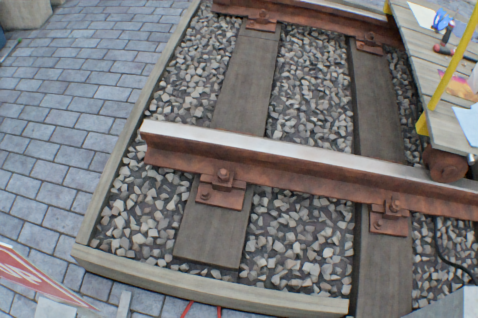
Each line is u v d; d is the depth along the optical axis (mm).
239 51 1661
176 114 1452
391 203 1106
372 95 1520
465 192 1032
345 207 1257
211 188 1201
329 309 966
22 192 1361
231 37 1780
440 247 1141
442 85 885
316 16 1776
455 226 1191
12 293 1096
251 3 1800
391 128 1407
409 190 1141
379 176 1072
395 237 1115
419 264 1106
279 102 1569
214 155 1212
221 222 1146
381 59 1695
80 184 1396
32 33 2099
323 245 1181
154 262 1077
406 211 1138
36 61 1893
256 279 1110
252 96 1480
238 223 1146
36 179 1408
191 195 1201
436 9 1442
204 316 1114
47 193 1364
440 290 1039
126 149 1312
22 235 1244
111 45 1954
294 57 1743
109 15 2169
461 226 1174
